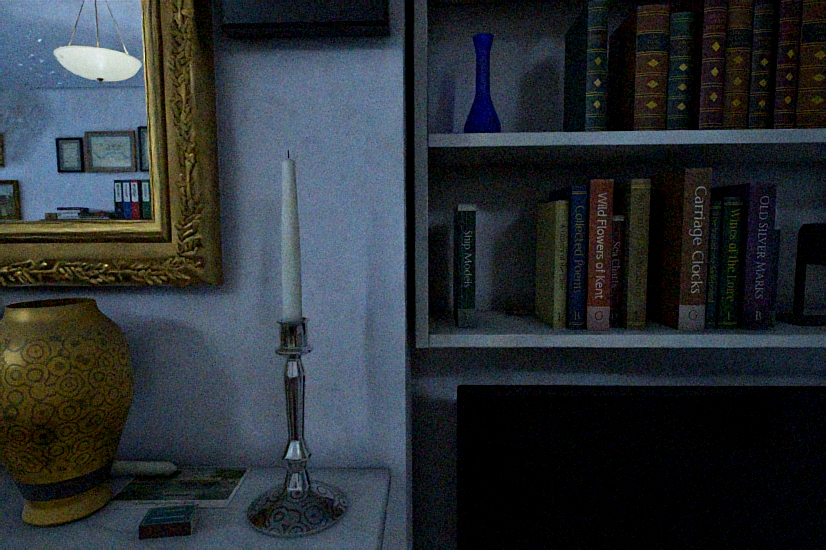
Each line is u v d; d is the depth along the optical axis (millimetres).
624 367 1030
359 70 653
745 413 835
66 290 693
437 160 907
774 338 769
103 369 561
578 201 794
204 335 692
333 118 660
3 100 659
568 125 890
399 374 689
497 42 980
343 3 603
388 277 677
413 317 1035
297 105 660
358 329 685
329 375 692
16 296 696
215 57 657
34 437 525
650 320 892
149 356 698
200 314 690
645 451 846
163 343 695
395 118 657
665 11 776
